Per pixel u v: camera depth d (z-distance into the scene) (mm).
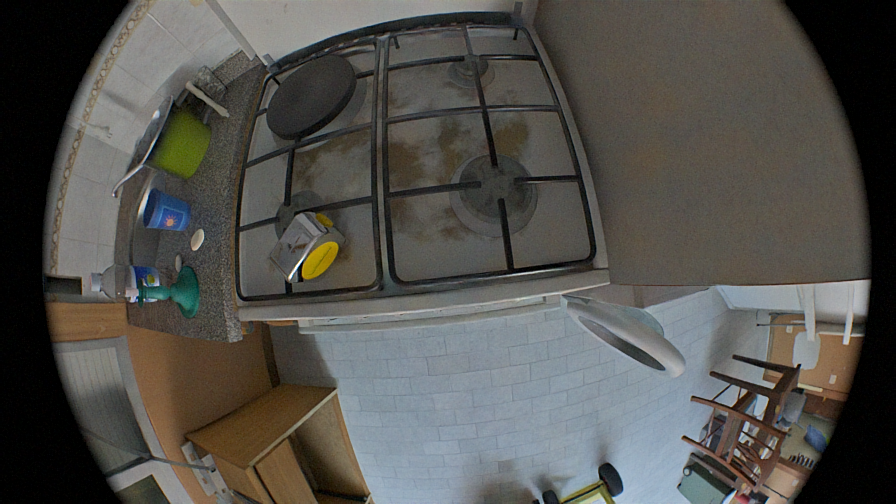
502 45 356
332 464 1021
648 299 301
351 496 973
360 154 338
